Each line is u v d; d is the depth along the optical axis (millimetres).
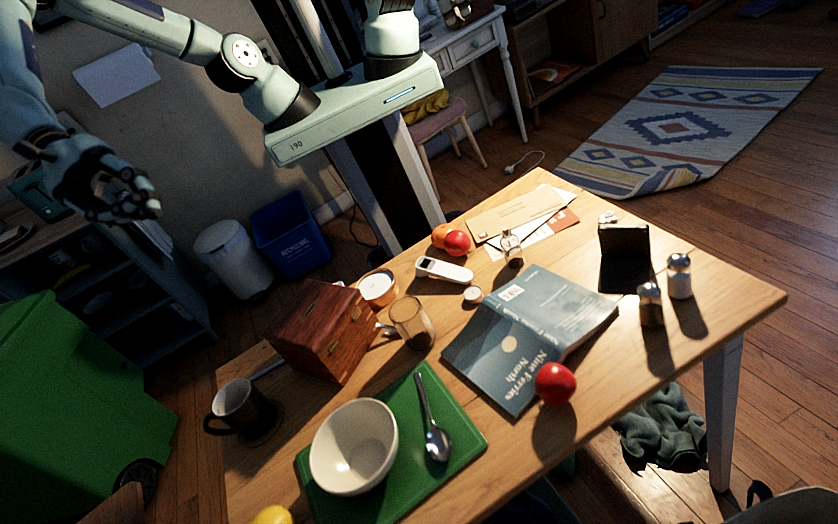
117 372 1912
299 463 836
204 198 2566
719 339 734
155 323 2553
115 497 1052
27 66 821
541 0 2367
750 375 1397
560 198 1097
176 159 2421
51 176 744
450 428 777
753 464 1245
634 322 804
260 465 871
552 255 984
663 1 3184
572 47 2819
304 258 2531
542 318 839
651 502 1258
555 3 2423
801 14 2655
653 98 2583
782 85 2272
